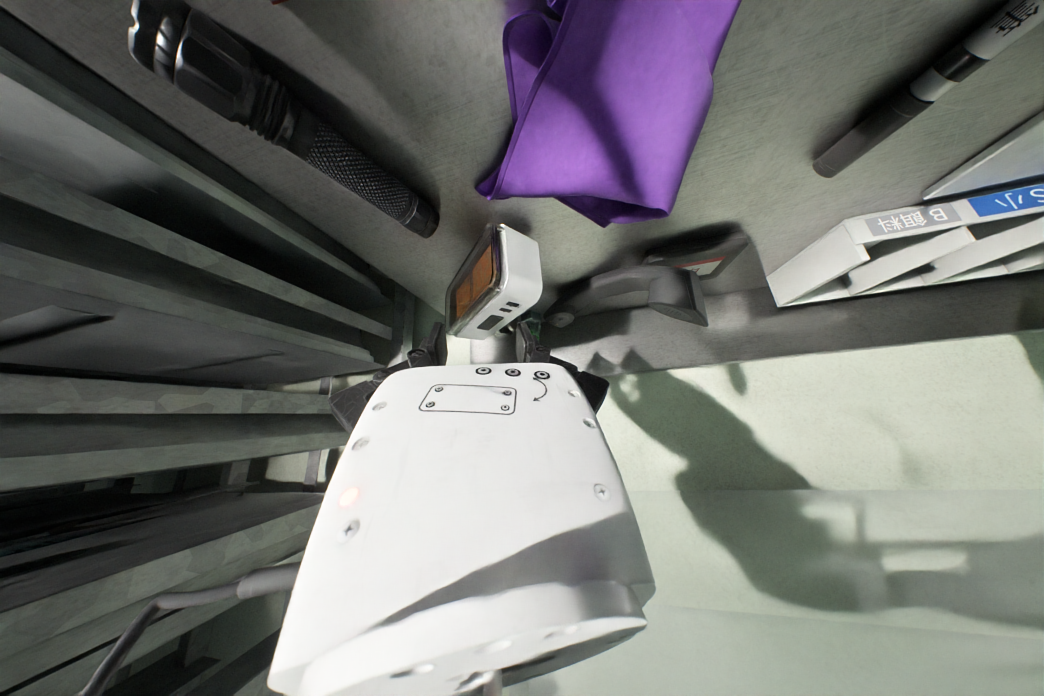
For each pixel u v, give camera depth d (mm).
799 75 134
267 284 297
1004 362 312
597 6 99
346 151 140
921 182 210
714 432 369
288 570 64
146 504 385
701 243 258
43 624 156
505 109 140
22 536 283
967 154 188
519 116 139
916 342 320
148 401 205
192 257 240
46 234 188
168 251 226
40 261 177
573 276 315
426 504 60
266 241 332
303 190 178
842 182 204
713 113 149
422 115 140
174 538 247
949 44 127
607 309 424
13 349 276
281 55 114
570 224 228
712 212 226
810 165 187
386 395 99
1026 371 305
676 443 377
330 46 112
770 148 172
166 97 125
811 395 351
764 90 140
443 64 121
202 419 252
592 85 125
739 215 232
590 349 423
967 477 295
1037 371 303
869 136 154
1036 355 306
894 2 112
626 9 102
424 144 155
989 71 139
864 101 149
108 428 201
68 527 296
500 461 72
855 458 323
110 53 110
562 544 55
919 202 232
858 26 118
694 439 373
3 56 174
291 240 338
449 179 178
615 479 74
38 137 205
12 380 157
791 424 349
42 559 215
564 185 163
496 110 140
